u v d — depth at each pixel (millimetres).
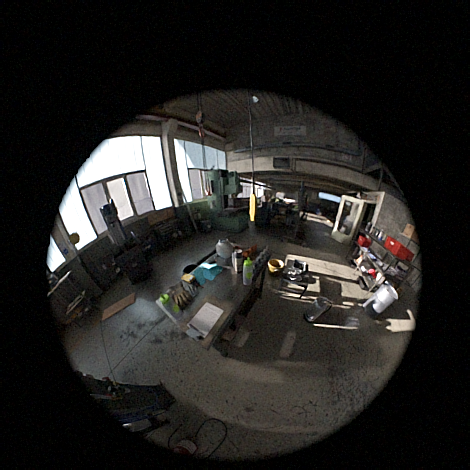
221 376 876
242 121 2348
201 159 3344
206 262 1107
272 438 308
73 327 858
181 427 391
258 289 1598
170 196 3193
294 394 638
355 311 1191
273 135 2511
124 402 219
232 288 810
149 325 1323
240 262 853
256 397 683
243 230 4271
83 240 1256
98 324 1151
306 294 1636
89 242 1431
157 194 2758
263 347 1103
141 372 782
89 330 986
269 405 599
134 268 2025
